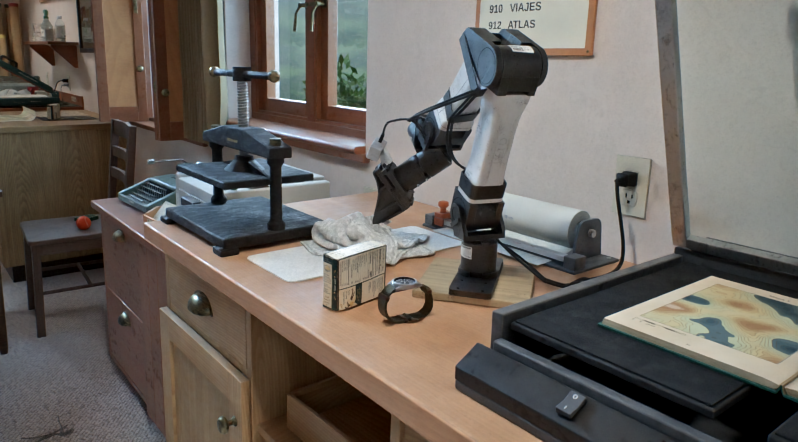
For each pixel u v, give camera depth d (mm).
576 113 1338
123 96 3574
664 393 611
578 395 648
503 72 934
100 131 3724
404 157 1803
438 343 878
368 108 1912
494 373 719
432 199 1728
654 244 1233
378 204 1278
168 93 2777
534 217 1314
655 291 867
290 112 2553
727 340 692
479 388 722
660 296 818
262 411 1212
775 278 917
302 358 1249
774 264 907
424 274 1118
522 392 684
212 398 1321
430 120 1180
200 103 2654
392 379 775
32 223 3127
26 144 3499
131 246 2210
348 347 858
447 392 749
